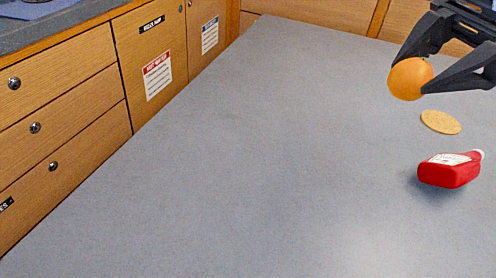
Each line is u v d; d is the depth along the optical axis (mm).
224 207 555
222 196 573
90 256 466
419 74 343
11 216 735
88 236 490
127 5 883
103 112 924
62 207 524
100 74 866
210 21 1402
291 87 885
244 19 1594
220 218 537
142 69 1038
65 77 759
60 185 852
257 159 654
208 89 837
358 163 674
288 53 1049
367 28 1406
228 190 585
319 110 812
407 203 602
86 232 495
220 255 487
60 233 489
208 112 761
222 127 723
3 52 593
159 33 1067
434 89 343
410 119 821
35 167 757
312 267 486
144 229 508
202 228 519
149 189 570
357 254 510
